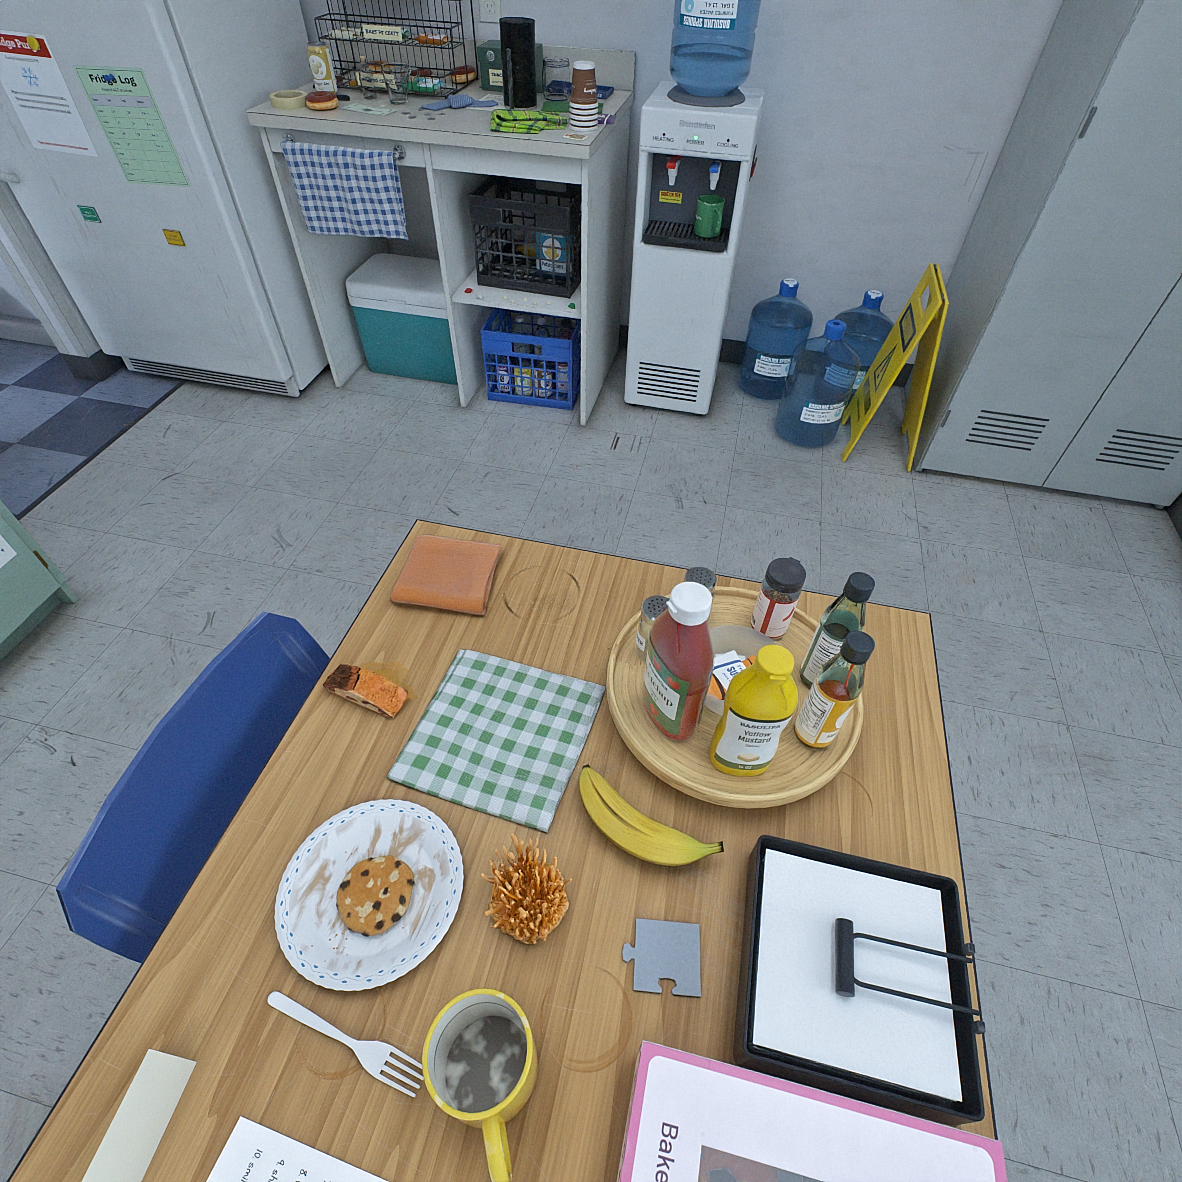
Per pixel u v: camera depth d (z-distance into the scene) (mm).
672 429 2468
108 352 2516
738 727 652
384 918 639
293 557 1992
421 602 897
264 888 666
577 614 909
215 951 627
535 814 711
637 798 737
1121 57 1460
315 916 649
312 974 604
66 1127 540
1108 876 1421
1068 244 1731
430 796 733
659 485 2251
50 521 2071
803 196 2298
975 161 2119
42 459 2271
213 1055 574
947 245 2304
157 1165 526
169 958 623
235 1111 549
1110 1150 1121
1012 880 1411
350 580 1935
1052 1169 1103
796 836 712
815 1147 490
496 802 721
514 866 646
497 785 734
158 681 1693
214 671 775
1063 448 2129
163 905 707
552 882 628
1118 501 2248
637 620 853
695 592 623
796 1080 565
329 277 2406
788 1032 559
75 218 2132
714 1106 504
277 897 648
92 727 1603
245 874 674
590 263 2076
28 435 2358
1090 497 2259
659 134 1882
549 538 2069
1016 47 1908
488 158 1889
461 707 804
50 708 1635
